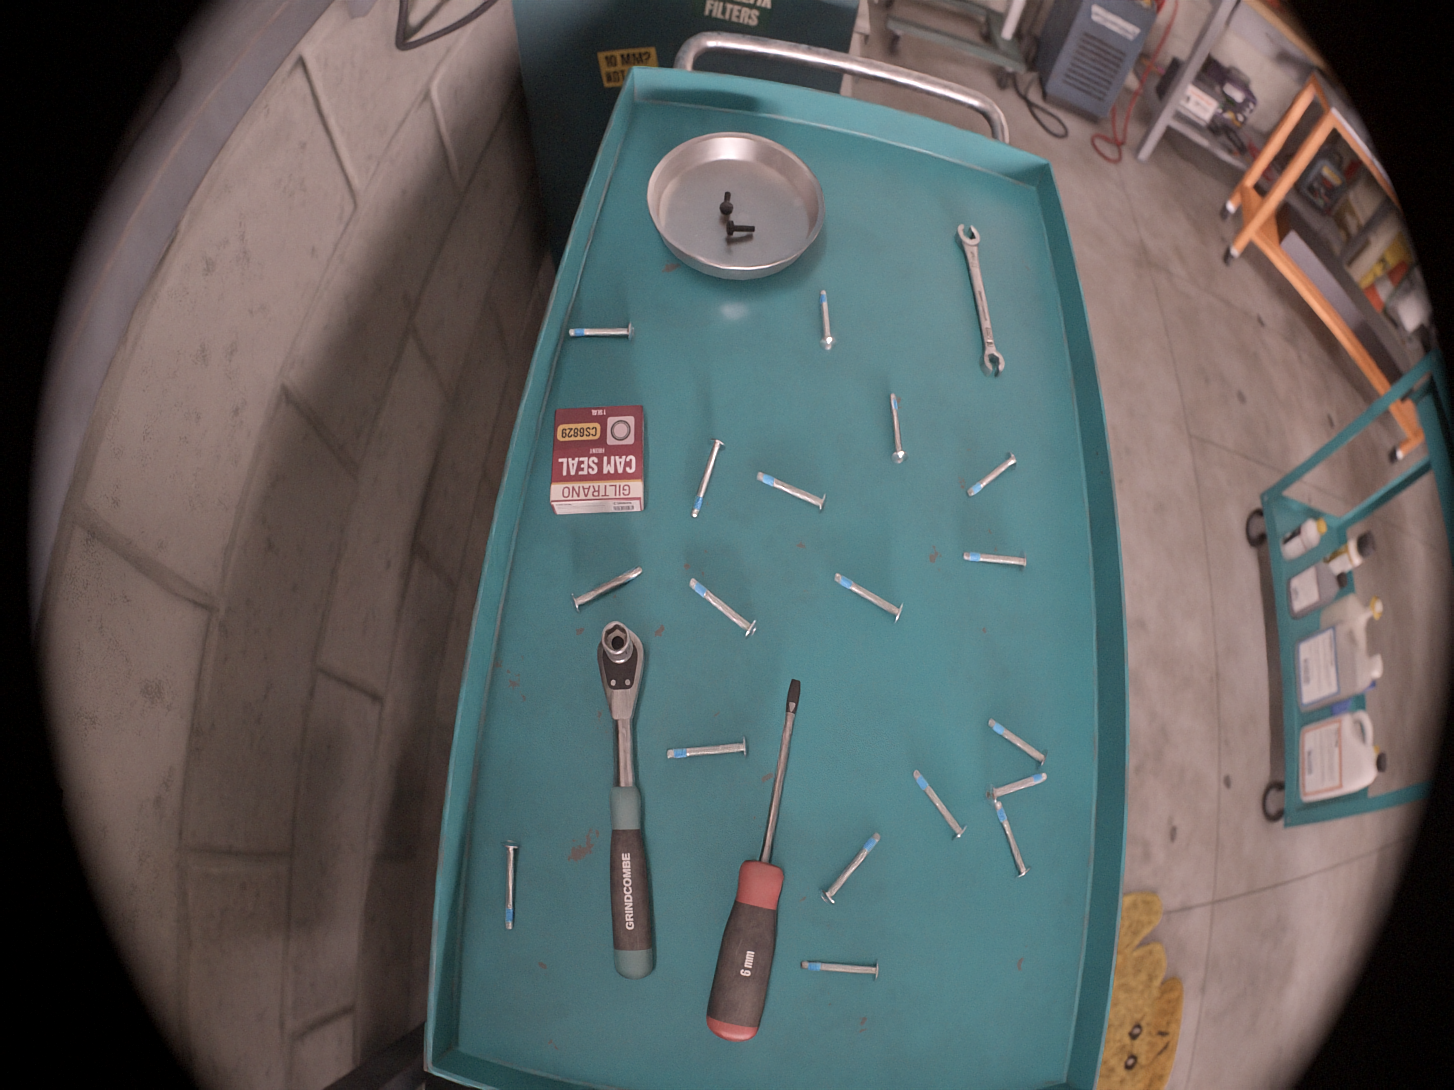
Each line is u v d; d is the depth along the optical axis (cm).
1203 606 140.4
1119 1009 107.3
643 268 52.1
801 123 60.0
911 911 39.0
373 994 72.3
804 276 53.3
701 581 44.5
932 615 45.3
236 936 42.3
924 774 41.9
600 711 41.2
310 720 60.8
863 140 60.2
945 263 55.7
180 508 37.0
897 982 37.4
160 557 34.8
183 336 34.2
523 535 44.3
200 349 36.8
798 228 53.4
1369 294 191.7
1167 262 179.9
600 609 43.3
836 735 42.2
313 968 56.8
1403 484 109.1
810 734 42.1
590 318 50.1
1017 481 49.4
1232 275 186.3
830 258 54.3
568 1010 35.0
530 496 45.2
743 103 58.8
